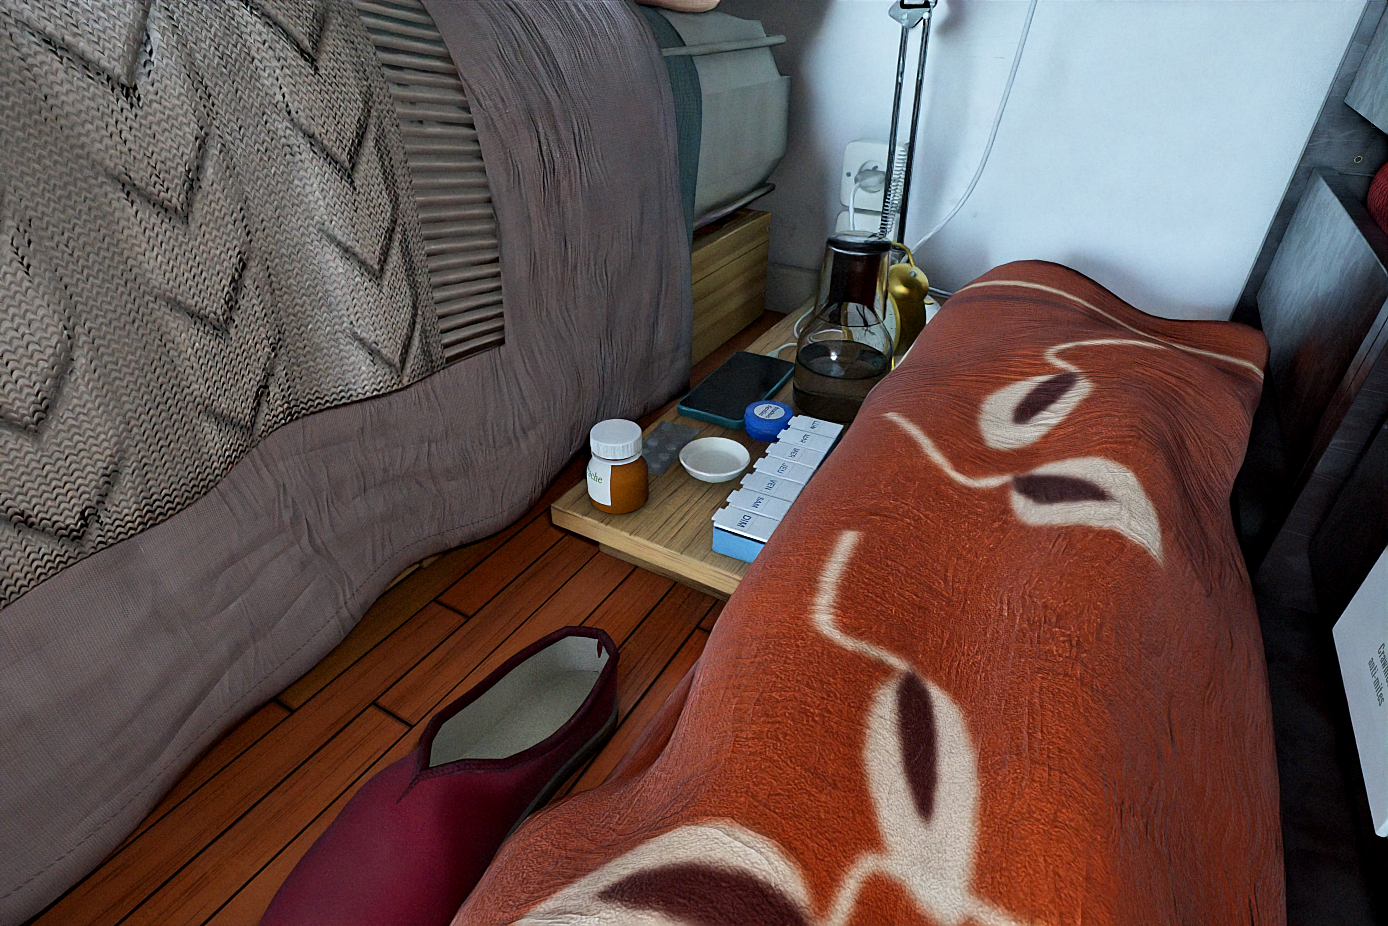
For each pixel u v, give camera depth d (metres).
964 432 0.463
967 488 0.425
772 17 0.956
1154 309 0.894
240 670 0.428
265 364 0.387
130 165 0.316
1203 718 0.326
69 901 0.403
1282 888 0.295
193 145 0.334
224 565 0.411
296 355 0.394
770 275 1.115
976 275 0.979
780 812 0.260
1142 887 0.236
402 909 0.354
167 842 0.431
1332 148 0.731
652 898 0.233
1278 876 0.296
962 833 0.252
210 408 0.362
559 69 0.550
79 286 0.305
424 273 0.448
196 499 0.362
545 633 0.572
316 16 0.378
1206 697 0.337
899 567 0.372
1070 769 0.254
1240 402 0.497
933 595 0.364
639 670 0.542
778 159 0.991
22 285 0.290
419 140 0.433
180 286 0.339
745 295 1.042
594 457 0.559
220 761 0.476
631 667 0.545
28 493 0.307
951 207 0.955
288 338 0.390
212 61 0.336
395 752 0.483
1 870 0.336
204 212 0.343
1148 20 0.772
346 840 0.371
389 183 0.415
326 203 0.381
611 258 0.631
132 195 0.317
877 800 0.274
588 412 0.658
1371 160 0.721
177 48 0.326
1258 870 0.289
